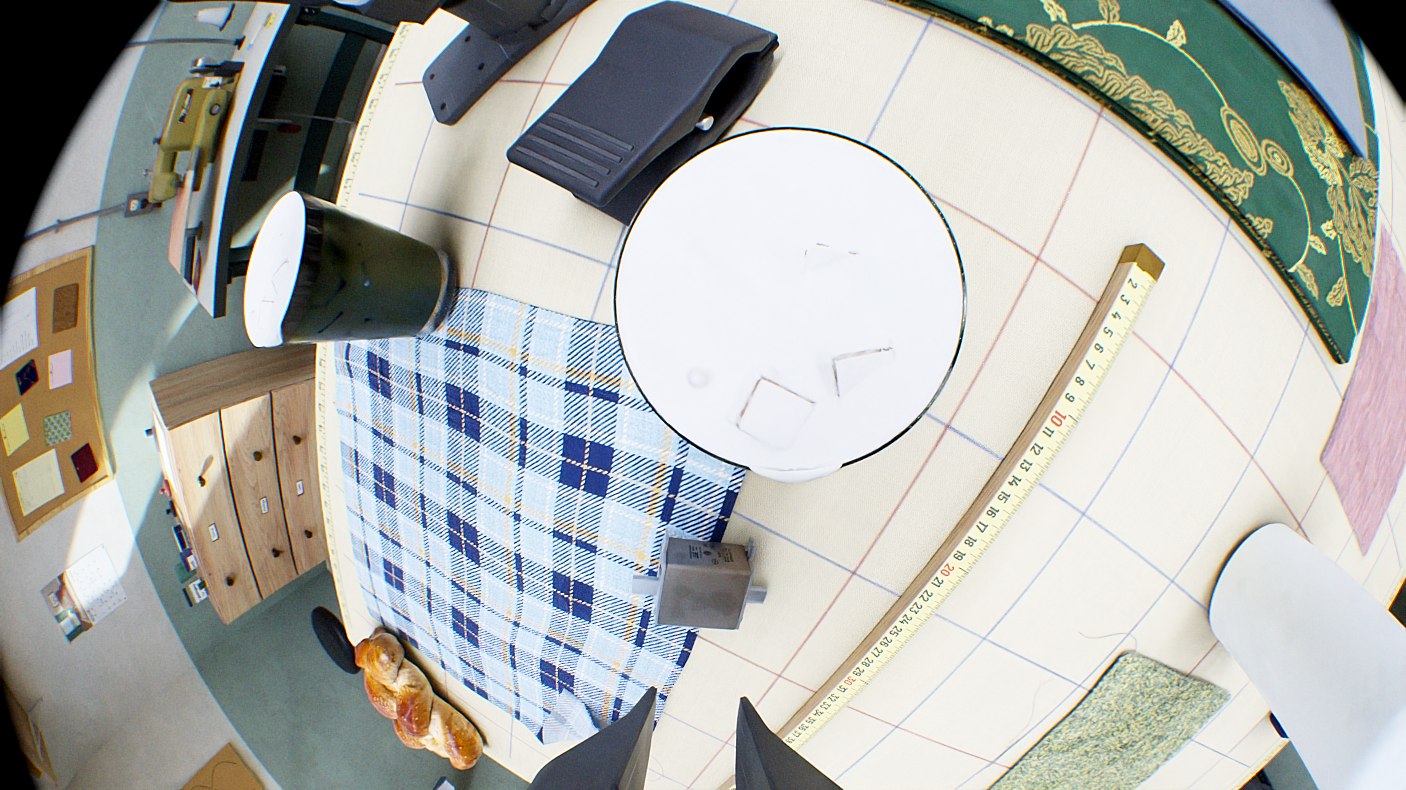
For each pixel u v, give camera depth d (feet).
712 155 0.285
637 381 0.373
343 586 1.461
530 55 0.580
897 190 0.270
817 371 0.332
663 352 0.351
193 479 2.285
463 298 0.824
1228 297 0.471
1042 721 0.907
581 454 0.903
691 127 0.511
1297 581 0.420
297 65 1.641
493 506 1.021
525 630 1.171
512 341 0.838
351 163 0.736
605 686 1.171
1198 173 0.384
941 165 0.557
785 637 0.964
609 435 0.870
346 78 2.120
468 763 1.431
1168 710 0.795
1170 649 0.752
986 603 0.825
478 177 0.712
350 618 1.556
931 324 0.303
